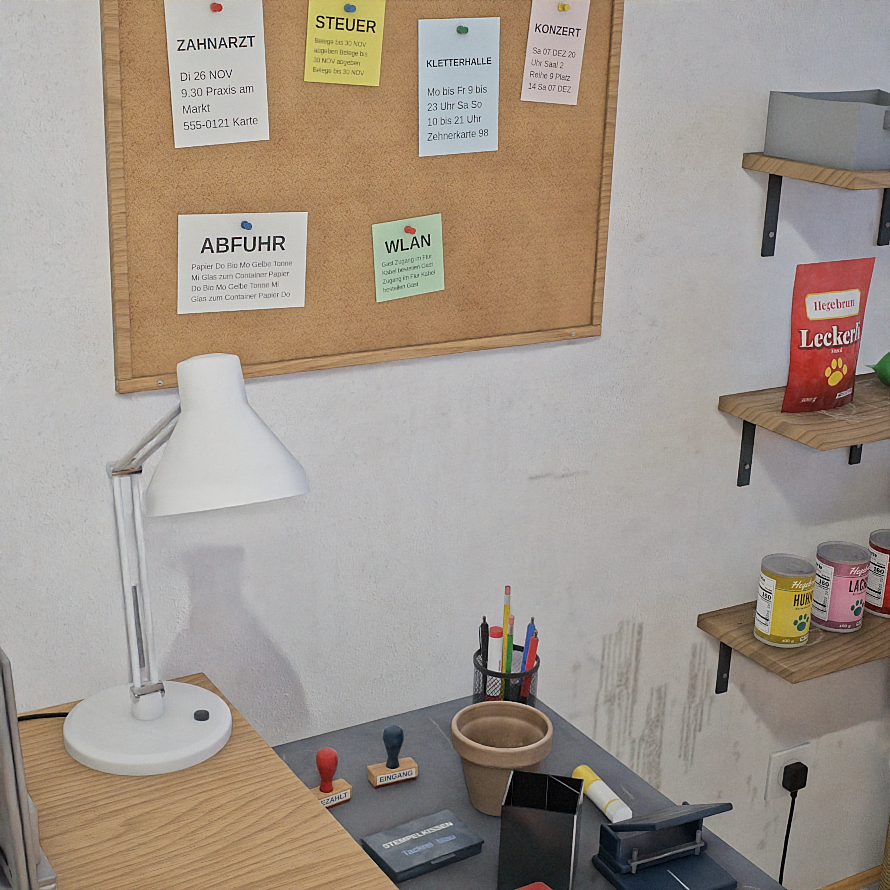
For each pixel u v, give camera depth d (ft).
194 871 4.169
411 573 5.938
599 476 6.310
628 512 6.460
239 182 5.012
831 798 7.844
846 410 6.377
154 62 4.738
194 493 3.751
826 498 7.112
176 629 5.448
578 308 5.931
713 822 7.392
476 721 5.442
